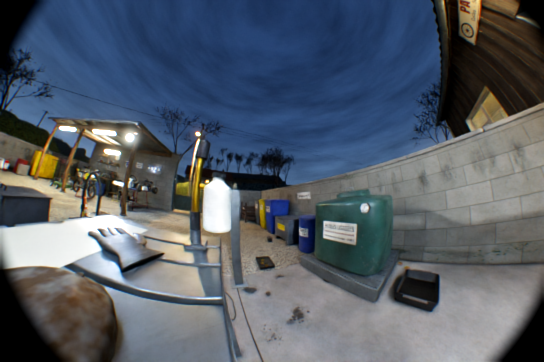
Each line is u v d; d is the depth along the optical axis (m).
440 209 0.400
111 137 1.483
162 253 0.116
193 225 0.219
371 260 0.550
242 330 0.220
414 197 0.709
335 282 0.654
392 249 0.756
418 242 0.510
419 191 0.665
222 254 1.277
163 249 0.136
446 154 0.400
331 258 0.875
